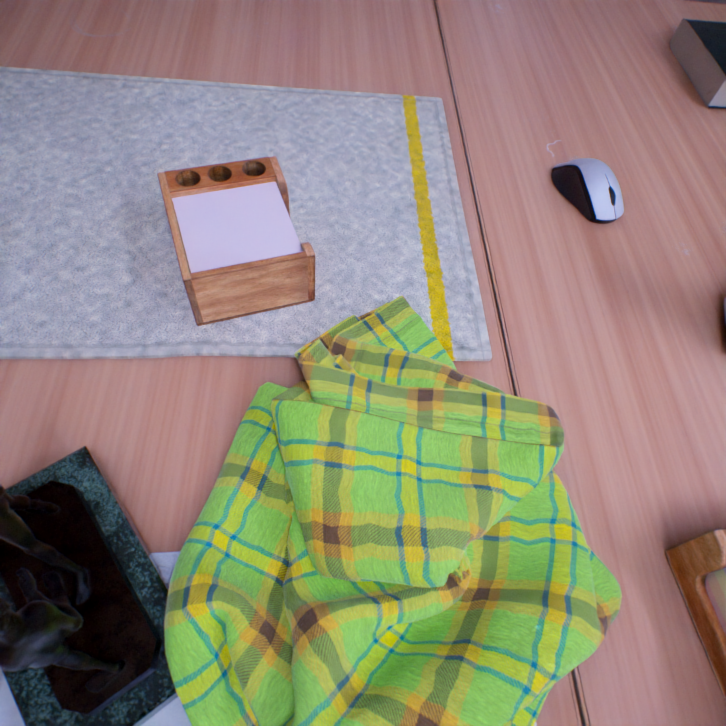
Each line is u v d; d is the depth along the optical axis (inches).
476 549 15.35
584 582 13.77
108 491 14.57
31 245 19.47
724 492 17.46
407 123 25.41
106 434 16.33
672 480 17.49
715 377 19.81
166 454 16.21
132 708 12.15
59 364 17.36
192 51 26.87
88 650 12.27
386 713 11.43
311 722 11.15
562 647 12.78
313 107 25.30
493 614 13.59
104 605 12.77
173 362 17.83
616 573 15.76
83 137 22.65
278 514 15.35
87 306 18.39
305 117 24.85
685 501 17.16
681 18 34.06
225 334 18.39
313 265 17.81
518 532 15.19
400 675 12.31
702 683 14.49
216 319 18.39
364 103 25.86
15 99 23.43
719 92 28.33
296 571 14.06
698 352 20.33
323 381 15.39
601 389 19.02
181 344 18.02
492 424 15.58
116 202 20.96
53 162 21.71
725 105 29.02
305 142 23.95
